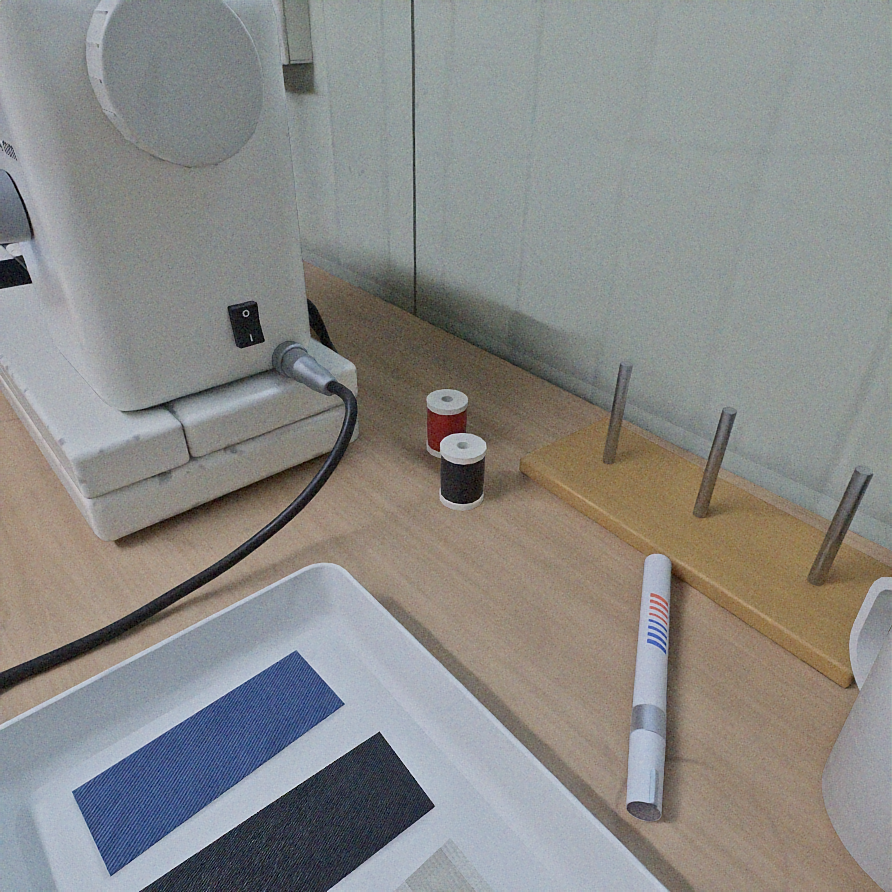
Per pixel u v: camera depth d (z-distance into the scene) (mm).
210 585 364
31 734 268
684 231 451
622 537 399
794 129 381
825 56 358
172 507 393
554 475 435
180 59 292
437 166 611
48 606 350
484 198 580
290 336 413
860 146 360
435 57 567
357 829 254
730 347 455
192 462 393
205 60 299
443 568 378
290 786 270
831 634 330
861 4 340
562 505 428
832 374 411
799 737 296
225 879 239
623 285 503
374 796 265
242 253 370
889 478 407
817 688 318
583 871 241
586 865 240
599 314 530
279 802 262
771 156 395
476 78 541
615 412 425
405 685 305
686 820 265
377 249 729
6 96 286
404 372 577
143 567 374
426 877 241
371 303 707
